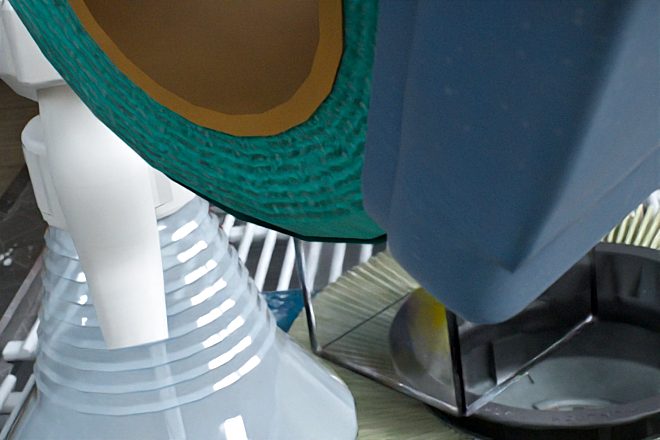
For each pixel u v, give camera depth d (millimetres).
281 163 120
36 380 291
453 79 65
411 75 68
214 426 277
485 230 74
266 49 128
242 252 805
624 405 448
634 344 557
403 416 486
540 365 573
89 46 127
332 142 114
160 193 268
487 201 71
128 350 272
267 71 124
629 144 71
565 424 443
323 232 126
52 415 285
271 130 117
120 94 129
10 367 744
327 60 107
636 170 88
